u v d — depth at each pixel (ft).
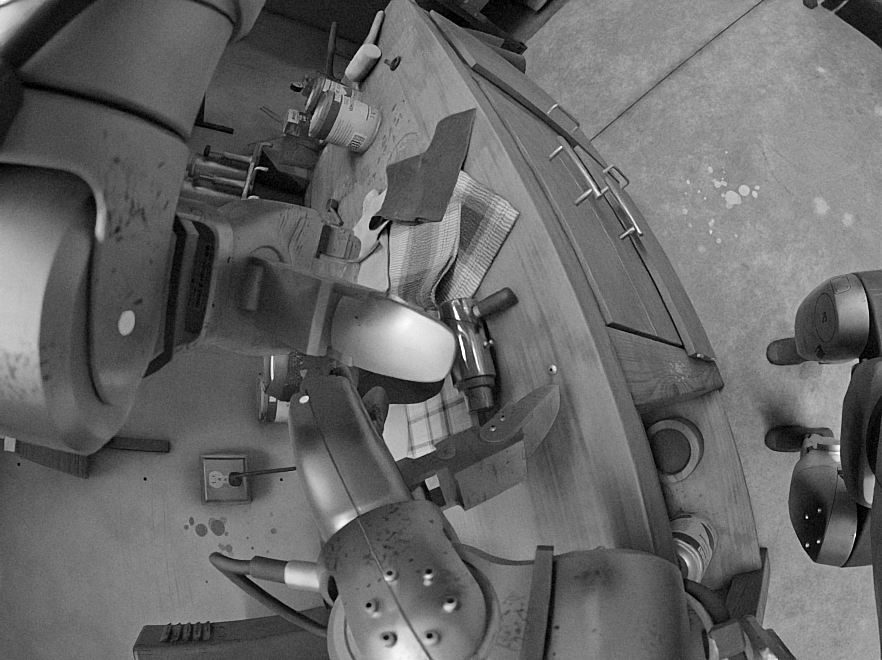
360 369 0.967
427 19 1.987
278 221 0.477
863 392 0.473
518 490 0.899
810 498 0.713
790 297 2.089
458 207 1.235
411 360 0.346
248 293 0.435
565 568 0.232
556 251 0.906
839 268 1.684
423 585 0.238
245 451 2.157
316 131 1.936
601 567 0.218
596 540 0.685
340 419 0.438
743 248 2.478
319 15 6.092
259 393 2.235
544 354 0.898
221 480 1.827
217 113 3.335
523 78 3.112
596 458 0.733
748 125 2.312
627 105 3.516
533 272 0.957
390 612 0.218
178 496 1.713
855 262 1.546
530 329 0.946
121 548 1.293
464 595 0.231
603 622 0.175
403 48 2.026
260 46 4.589
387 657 0.187
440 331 0.339
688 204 2.951
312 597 1.895
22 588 0.650
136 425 1.727
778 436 1.996
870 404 0.442
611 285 1.297
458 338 0.995
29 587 0.694
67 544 1.046
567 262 0.916
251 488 2.058
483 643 0.201
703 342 2.119
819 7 1.158
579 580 0.215
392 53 2.190
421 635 0.198
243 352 0.501
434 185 1.367
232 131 3.325
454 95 1.396
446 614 0.213
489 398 0.948
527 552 0.833
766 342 2.260
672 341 1.630
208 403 2.138
